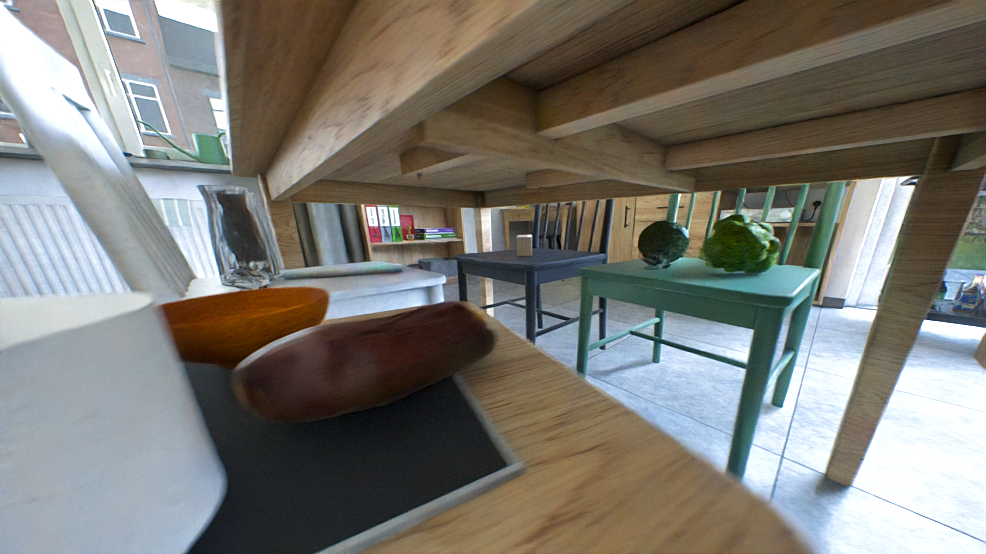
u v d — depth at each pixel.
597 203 1.114
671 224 0.745
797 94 0.325
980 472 0.625
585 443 0.154
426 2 0.132
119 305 0.099
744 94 0.323
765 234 0.593
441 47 0.131
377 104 0.191
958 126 0.325
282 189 0.597
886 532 0.507
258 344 0.213
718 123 0.418
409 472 0.133
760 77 0.203
